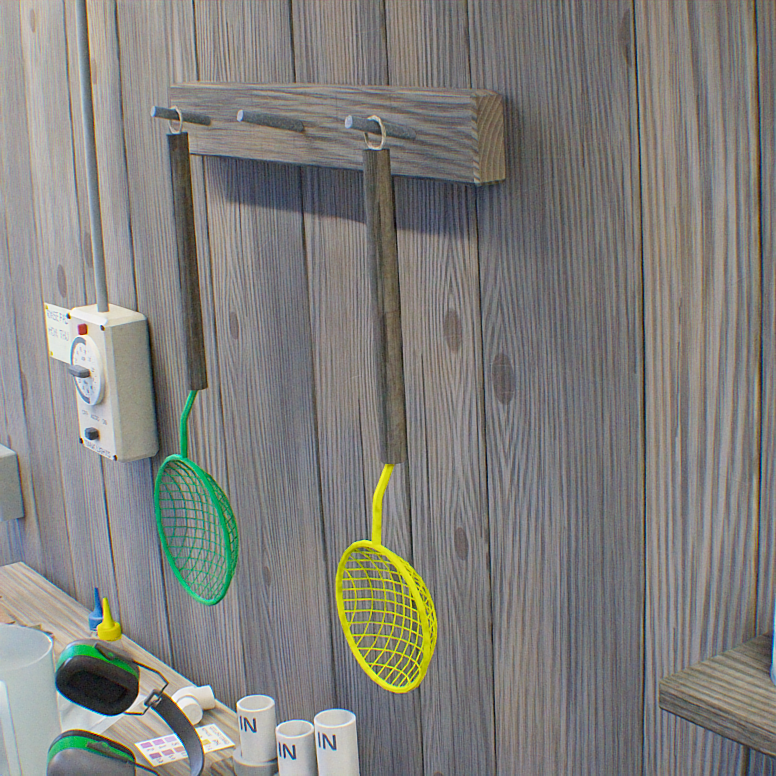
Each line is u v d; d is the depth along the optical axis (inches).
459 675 67.70
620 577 57.60
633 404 55.26
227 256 77.52
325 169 68.71
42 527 107.37
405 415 67.51
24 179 98.31
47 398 101.72
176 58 78.27
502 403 61.54
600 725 60.18
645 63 51.29
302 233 71.36
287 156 68.09
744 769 53.77
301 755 72.27
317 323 71.70
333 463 72.90
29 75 94.68
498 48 57.48
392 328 60.76
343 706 76.68
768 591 51.33
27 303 101.64
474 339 62.24
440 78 60.74
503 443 61.97
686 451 53.39
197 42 76.10
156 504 79.63
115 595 98.39
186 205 72.95
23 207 99.27
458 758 69.05
